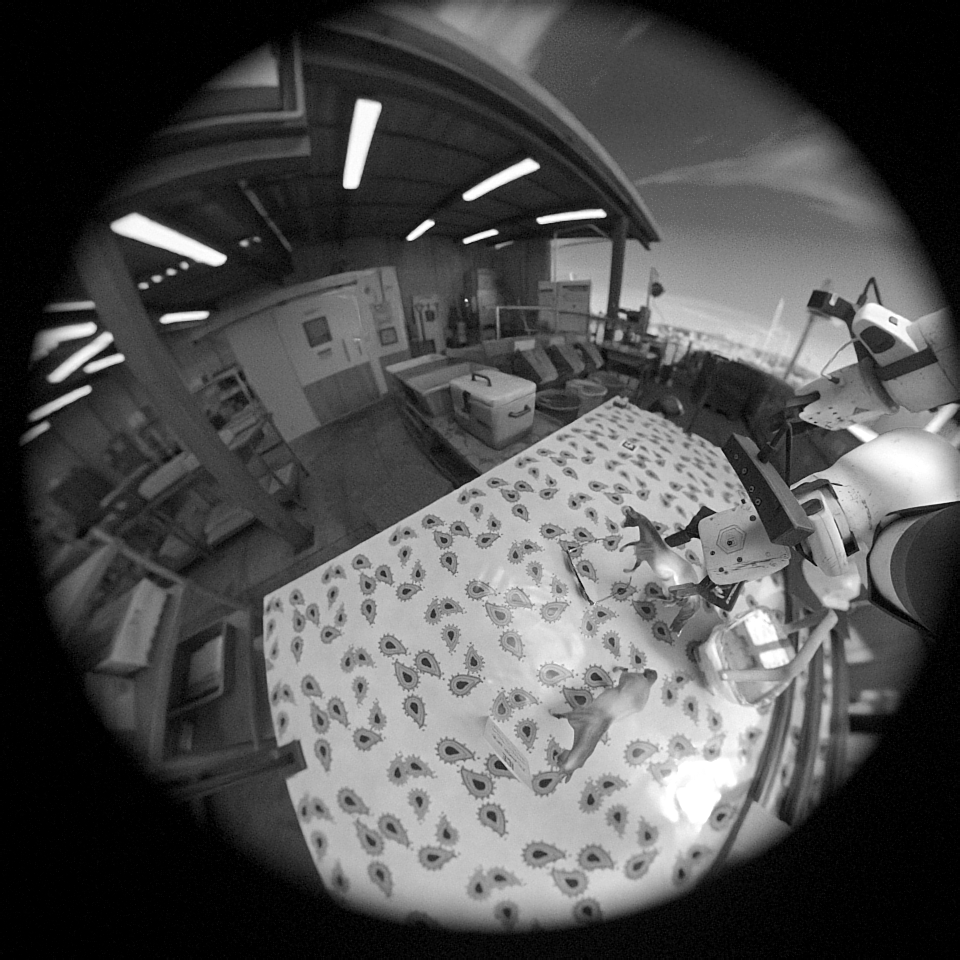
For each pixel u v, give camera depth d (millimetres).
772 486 80
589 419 932
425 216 2160
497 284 4605
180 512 1150
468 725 179
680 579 197
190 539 667
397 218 2111
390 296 2535
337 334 2290
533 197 1709
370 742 129
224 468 588
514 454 1009
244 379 2462
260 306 1300
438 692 224
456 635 314
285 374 2062
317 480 1762
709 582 152
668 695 164
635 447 748
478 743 153
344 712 160
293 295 1539
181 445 374
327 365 2426
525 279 4418
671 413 1298
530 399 979
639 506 526
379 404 3231
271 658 190
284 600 308
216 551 822
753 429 1975
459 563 442
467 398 955
